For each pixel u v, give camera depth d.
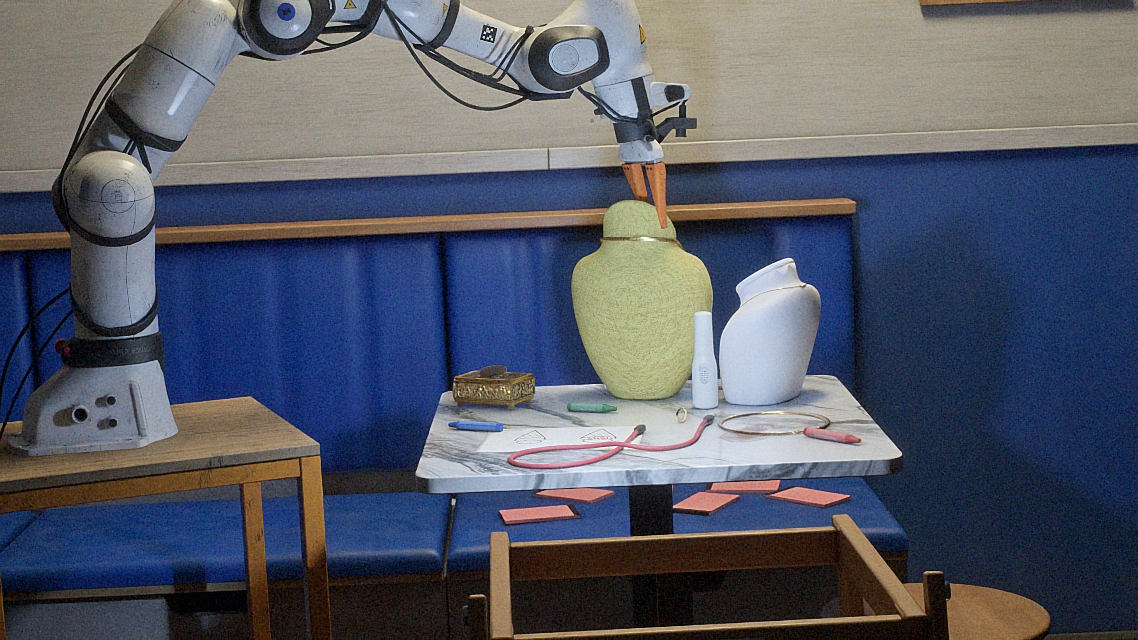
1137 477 3.590
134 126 2.495
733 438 2.447
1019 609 2.619
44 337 3.419
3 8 3.416
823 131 3.482
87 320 2.490
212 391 3.438
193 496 3.524
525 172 3.480
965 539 3.599
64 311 3.412
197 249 3.407
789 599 3.076
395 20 2.542
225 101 3.449
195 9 2.495
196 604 3.547
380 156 3.459
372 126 3.462
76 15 3.421
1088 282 3.534
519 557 2.005
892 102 3.477
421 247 3.413
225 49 2.521
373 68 3.447
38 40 3.425
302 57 3.441
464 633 3.071
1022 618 2.578
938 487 3.583
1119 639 3.622
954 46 3.465
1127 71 3.479
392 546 3.052
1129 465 3.586
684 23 3.448
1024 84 3.478
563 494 3.315
